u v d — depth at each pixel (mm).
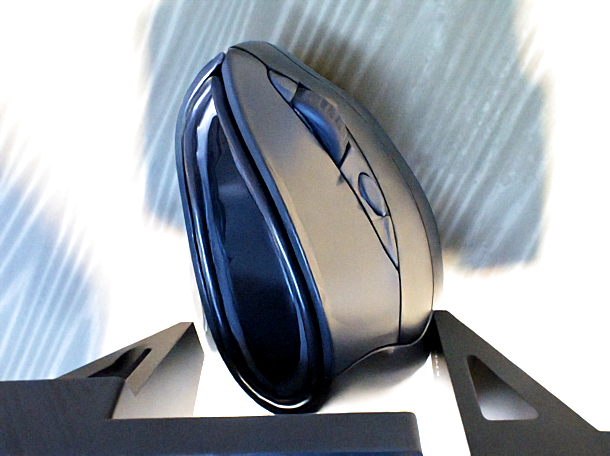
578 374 170
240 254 104
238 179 101
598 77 157
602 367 169
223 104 98
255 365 112
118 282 168
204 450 82
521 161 161
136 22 157
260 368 111
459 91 158
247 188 100
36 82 160
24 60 159
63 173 164
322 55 158
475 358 122
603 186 161
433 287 135
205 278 106
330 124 107
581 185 162
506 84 158
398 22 156
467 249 165
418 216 136
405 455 79
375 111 160
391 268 117
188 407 132
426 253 134
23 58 159
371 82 158
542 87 158
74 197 165
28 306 170
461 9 155
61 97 161
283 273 99
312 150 106
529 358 169
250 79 100
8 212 166
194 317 169
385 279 114
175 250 166
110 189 164
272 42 157
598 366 169
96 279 168
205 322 132
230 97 97
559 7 155
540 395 111
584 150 160
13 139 163
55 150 163
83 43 158
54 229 166
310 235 97
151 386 109
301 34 157
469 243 164
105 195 164
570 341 168
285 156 99
